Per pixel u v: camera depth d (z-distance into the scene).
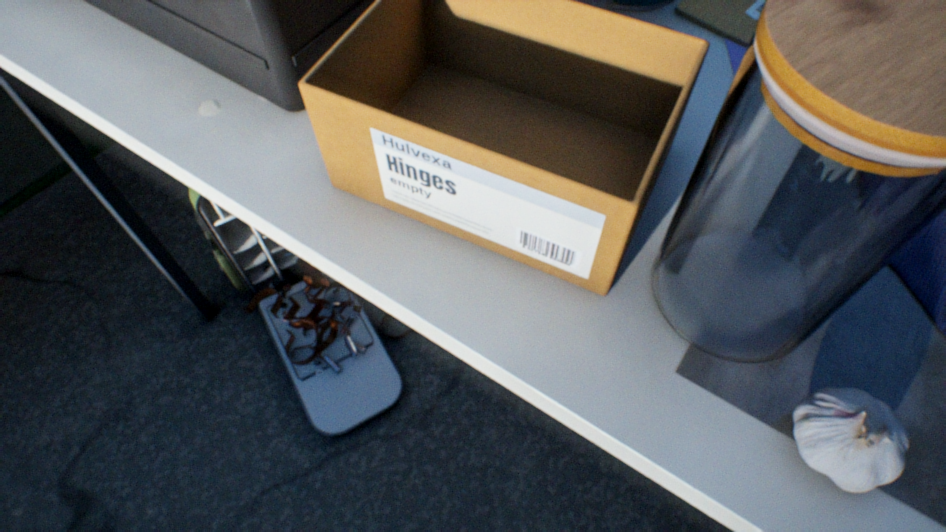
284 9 0.385
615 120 0.438
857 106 0.195
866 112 0.194
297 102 0.440
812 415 0.301
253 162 0.426
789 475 0.316
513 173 0.316
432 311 0.365
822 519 0.305
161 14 0.444
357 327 1.161
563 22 0.393
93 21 0.507
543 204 0.325
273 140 0.437
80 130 0.985
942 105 0.196
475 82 0.465
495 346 0.353
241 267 1.127
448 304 0.368
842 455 0.287
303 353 1.132
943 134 0.189
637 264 0.384
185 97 0.460
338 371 1.115
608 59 0.400
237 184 0.416
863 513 0.306
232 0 0.378
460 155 0.324
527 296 0.371
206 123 0.446
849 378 0.343
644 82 0.401
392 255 0.386
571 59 0.413
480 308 0.367
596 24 0.383
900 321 0.363
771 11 0.221
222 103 0.457
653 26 0.368
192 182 0.430
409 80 0.455
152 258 0.997
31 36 0.496
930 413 0.333
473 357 0.358
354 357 1.130
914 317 0.364
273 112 0.452
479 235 0.379
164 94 0.461
